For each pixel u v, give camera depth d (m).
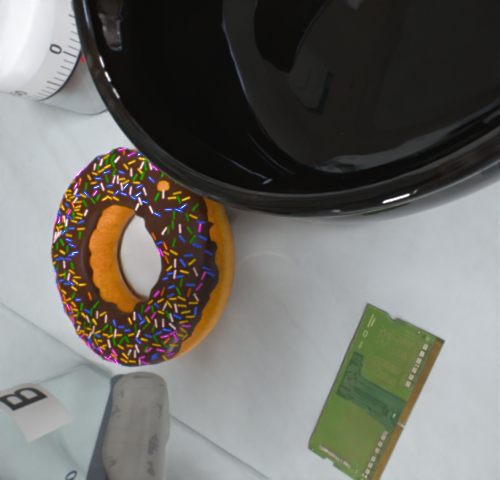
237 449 0.200
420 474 0.162
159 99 0.129
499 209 0.148
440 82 0.150
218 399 0.204
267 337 0.191
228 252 0.180
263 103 0.179
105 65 0.124
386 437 0.165
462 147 0.081
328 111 0.169
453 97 0.148
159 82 0.142
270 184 0.106
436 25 0.150
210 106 0.169
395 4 0.156
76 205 0.204
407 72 0.155
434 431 0.159
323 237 0.178
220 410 0.204
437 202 0.111
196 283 0.172
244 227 0.196
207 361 0.207
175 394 0.217
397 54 0.156
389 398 0.165
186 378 0.213
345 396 0.173
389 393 0.164
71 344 0.253
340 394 0.174
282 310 0.188
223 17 0.182
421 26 0.152
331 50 0.168
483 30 0.143
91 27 0.125
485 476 0.151
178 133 0.123
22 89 0.194
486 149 0.078
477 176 0.102
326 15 0.169
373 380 0.167
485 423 0.151
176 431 0.217
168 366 0.219
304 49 0.173
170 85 0.152
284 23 0.177
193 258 0.172
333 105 0.168
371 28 0.160
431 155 0.089
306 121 0.173
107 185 0.192
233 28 0.183
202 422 0.209
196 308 0.174
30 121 0.268
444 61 0.149
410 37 0.154
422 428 0.161
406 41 0.155
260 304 0.193
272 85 0.179
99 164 0.196
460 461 0.155
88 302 0.205
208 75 0.176
